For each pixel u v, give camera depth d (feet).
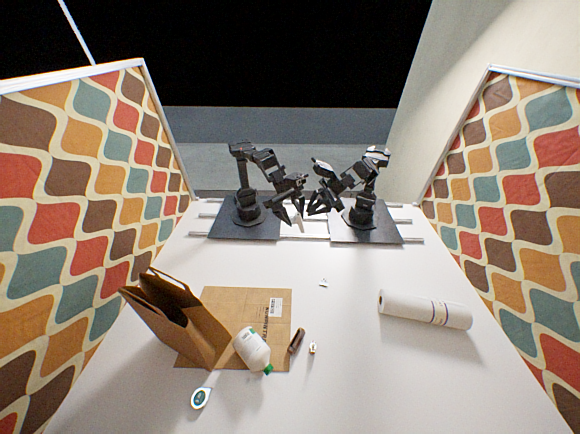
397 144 6.704
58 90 1.941
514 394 2.131
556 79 2.084
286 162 11.895
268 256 3.372
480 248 2.907
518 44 3.197
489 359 2.351
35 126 1.779
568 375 1.976
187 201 4.248
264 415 1.988
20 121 1.685
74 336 2.139
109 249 2.501
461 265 3.225
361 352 2.381
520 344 2.382
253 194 3.710
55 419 1.966
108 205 2.471
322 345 2.428
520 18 3.178
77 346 2.172
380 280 3.069
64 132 1.995
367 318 2.661
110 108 2.469
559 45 2.720
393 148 6.961
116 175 2.569
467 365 2.305
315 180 10.495
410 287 2.991
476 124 3.032
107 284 2.489
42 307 1.862
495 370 2.276
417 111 5.668
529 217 2.319
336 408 2.029
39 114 1.805
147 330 2.533
